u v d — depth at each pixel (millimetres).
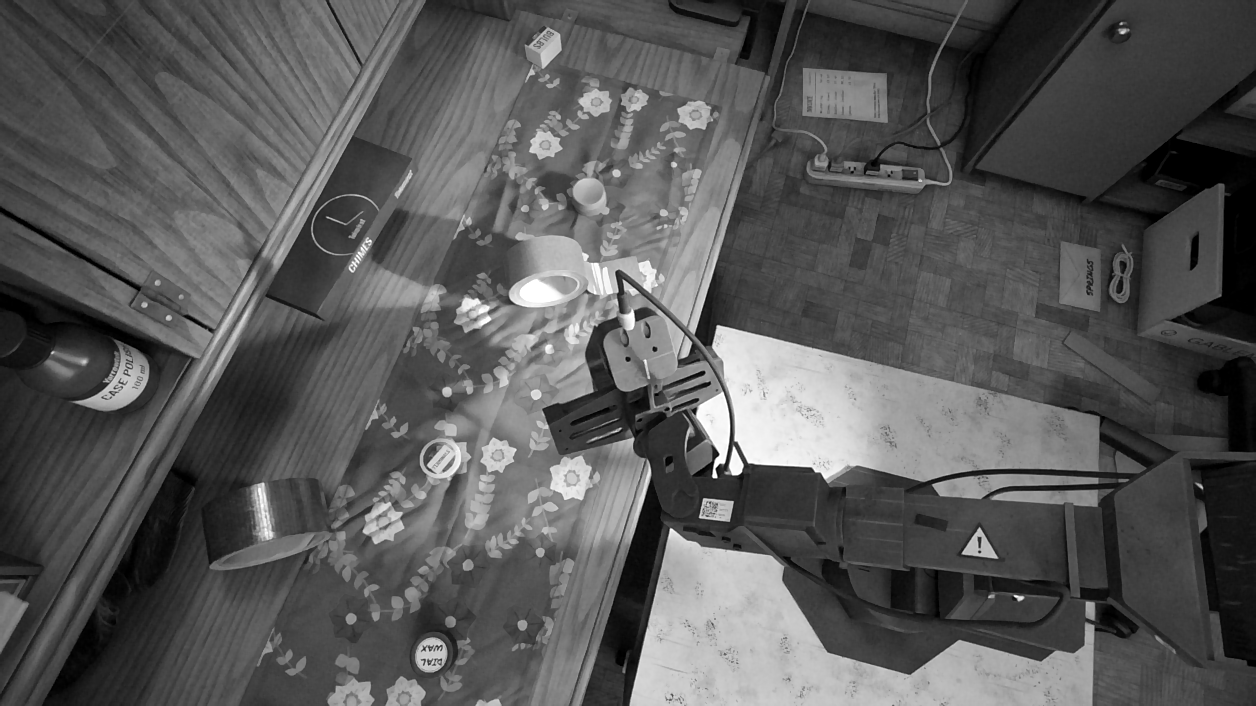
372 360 668
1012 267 1464
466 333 678
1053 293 1444
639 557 1256
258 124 460
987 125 1453
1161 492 322
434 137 757
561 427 504
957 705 671
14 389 465
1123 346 1405
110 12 339
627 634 1212
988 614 649
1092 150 1344
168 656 577
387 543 609
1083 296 1438
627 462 636
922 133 1579
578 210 718
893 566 371
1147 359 1396
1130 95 1202
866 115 1594
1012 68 1402
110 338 433
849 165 1506
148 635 583
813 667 682
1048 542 342
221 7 403
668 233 717
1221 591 309
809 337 1406
